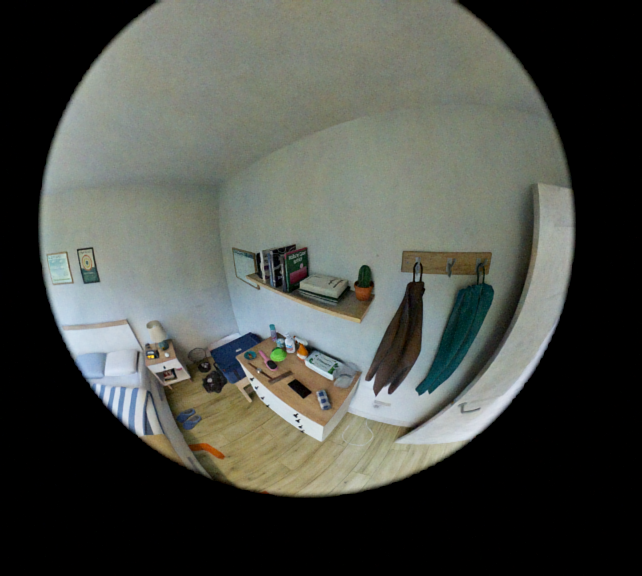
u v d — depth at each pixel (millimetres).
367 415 565
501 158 208
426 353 431
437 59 143
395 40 146
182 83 235
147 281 965
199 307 1443
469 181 341
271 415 672
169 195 1224
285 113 567
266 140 812
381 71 287
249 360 770
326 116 604
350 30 152
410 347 390
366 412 592
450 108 316
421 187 480
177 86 235
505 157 191
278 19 120
